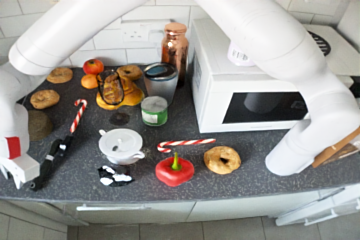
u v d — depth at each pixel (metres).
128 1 0.241
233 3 0.295
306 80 0.382
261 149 0.716
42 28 0.270
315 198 0.969
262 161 0.689
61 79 0.864
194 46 0.729
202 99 0.666
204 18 0.789
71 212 0.926
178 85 0.857
